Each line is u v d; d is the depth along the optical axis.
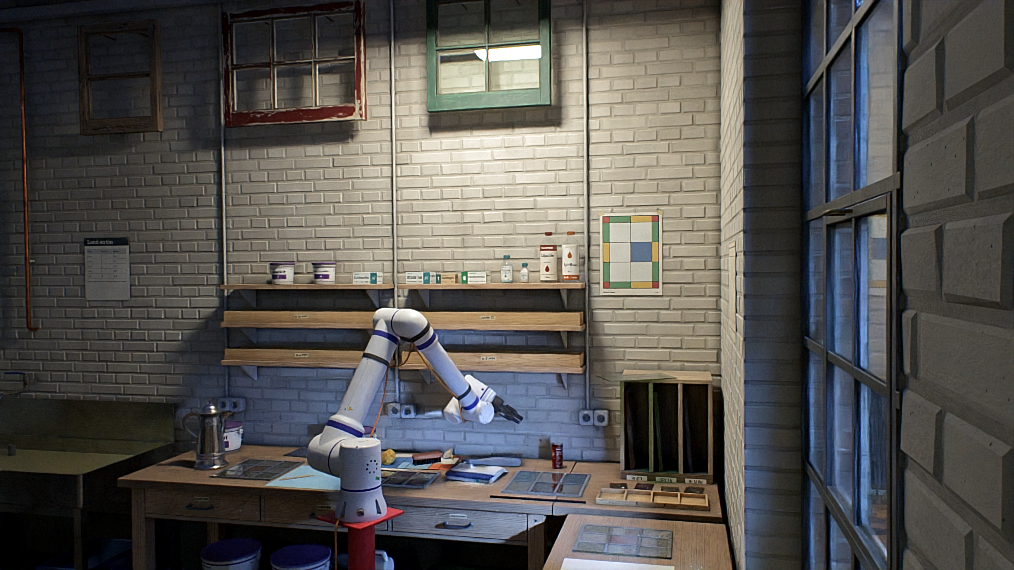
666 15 3.542
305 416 4.023
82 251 4.318
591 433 3.674
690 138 3.533
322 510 3.266
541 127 3.691
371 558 2.903
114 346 4.285
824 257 1.761
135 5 4.140
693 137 3.527
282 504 3.310
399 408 3.844
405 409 3.855
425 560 3.886
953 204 0.480
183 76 4.142
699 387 3.507
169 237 4.188
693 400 3.514
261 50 4.030
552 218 3.691
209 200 4.124
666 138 3.556
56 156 4.345
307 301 4.004
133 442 4.204
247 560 3.642
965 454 0.455
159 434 4.180
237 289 4.098
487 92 3.625
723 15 3.215
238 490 3.311
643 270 3.593
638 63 3.580
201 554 3.649
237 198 4.084
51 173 4.353
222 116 4.074
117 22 4.085
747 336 2.154
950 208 0.487
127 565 3.942
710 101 3.507
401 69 3.854
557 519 3.588
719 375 3.530
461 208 3.796
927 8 0.529
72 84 4.305
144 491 3.470
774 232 2.132
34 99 4.366
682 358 3.564
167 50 4.163
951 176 0.477
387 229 3.891
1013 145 0.388
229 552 3.676
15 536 4.471
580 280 3.666
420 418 3.876
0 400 4.174
